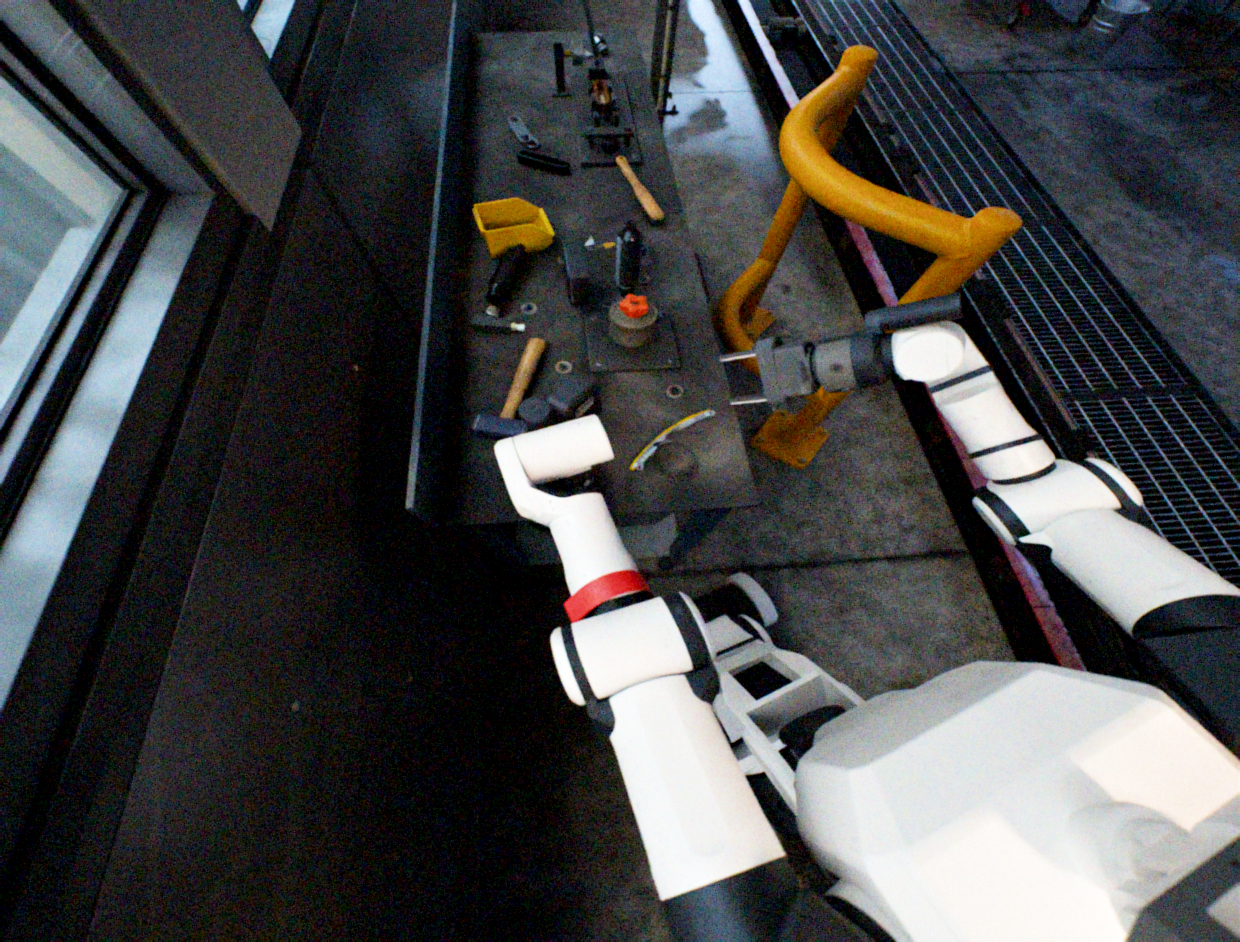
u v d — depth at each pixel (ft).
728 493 2.672
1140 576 1.460
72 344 1.457
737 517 5.668
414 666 3.349
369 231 3.255
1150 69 10.490
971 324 6.887
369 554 2.829
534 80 4.571
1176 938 0.605
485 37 4.928
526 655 4.954
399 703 3.053
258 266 2.017
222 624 1.681
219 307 1.796
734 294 5.531
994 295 7.248
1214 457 6.484
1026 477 1.874
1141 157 9.021
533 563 4.579
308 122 2.566
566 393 2.507
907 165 8.644
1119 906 0.739
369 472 2.927
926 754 1.092
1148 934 0.646
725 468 2.741
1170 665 1.201
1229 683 1.119
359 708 2.556
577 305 3.265
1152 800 0.959
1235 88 10.110
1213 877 0.643
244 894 1.670
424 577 3.702
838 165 3.267
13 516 1.252
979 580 5.372
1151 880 0.799
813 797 1.229
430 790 3.435
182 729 1.486
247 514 1.852
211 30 1.853
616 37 4.966
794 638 5.066
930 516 5.709
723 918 0.936
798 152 3.390
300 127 2.450
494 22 10.813
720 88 9.896
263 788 1.806
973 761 1.050
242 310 1.894
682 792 1.108
